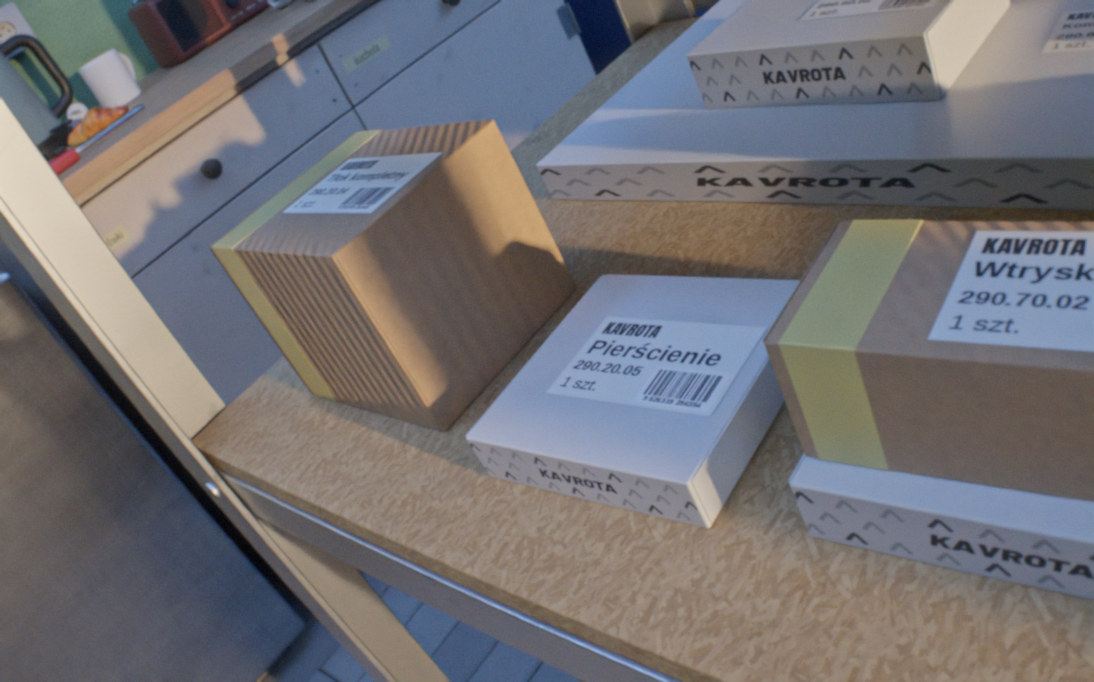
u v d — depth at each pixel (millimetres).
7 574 1215
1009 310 188
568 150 471
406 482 335
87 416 1290
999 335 183
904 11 366
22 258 370
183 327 1407
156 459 1372
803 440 230
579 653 263
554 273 386
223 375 1461
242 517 429
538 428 296
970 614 202
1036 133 309
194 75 1526
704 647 226
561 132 559
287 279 347
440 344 346
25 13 1701
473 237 353
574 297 394
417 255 335
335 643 1583
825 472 228
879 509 215
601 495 280
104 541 1316
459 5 1753
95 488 1304
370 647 521
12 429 1214
